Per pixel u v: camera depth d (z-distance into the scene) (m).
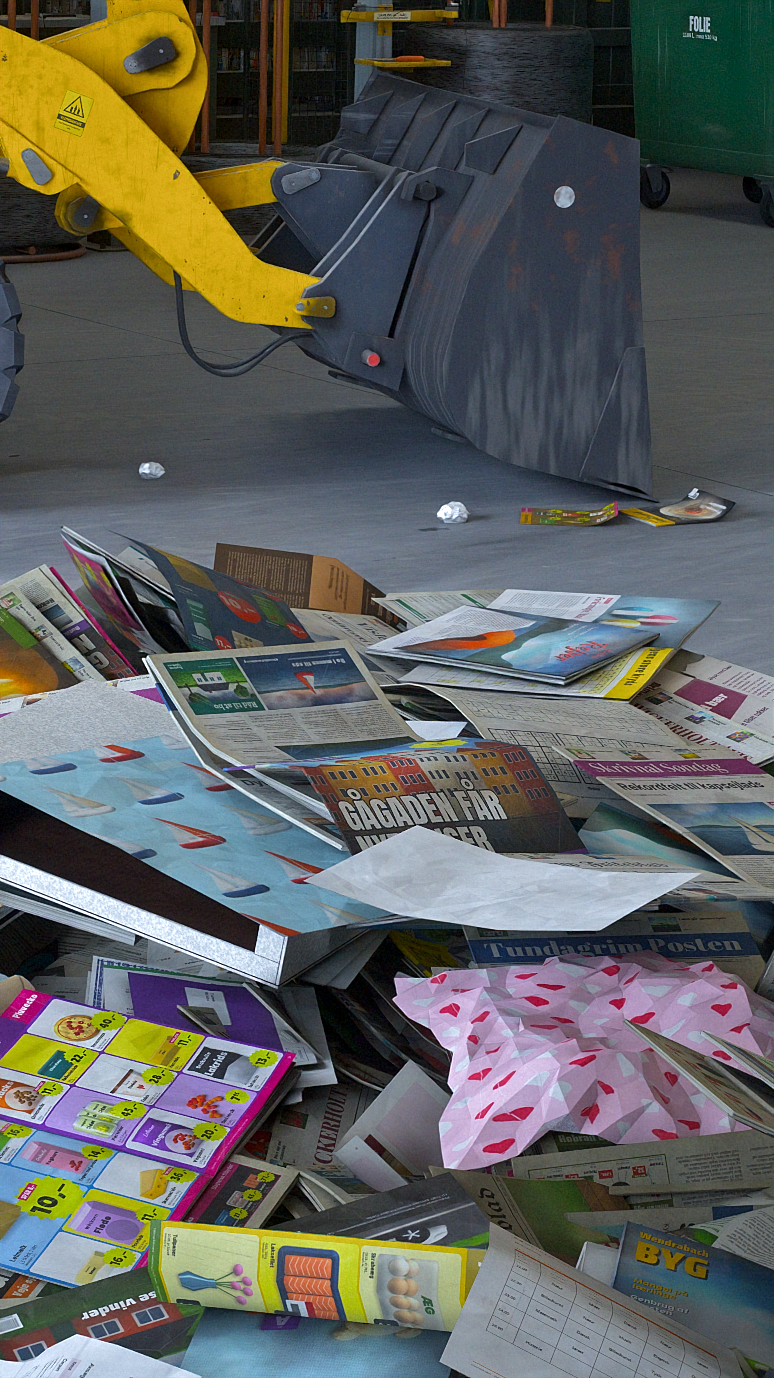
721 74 17.399
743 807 3.780
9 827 3.665
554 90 16.572
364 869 3.228
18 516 9.711
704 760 3.887
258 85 18.784
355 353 10.213
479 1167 3.080
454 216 10.198
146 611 4.324
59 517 9.712
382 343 10.230
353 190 10.510
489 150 10.042
